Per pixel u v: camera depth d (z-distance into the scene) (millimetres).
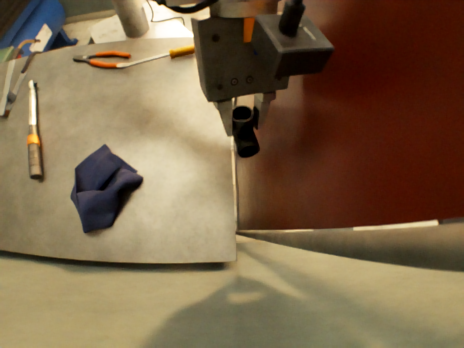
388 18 85
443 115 65
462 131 58
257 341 107
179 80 441
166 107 416
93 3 1442
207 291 219
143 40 476
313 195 192
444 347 61
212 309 164
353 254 119
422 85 74
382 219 104
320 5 151
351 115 131
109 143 379
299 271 292
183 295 204
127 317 138
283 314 145
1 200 316
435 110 69
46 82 414
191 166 380
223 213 359
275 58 108
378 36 96
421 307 107
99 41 591
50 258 374
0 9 692
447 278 142
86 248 315
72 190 326
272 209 334
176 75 445
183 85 437
